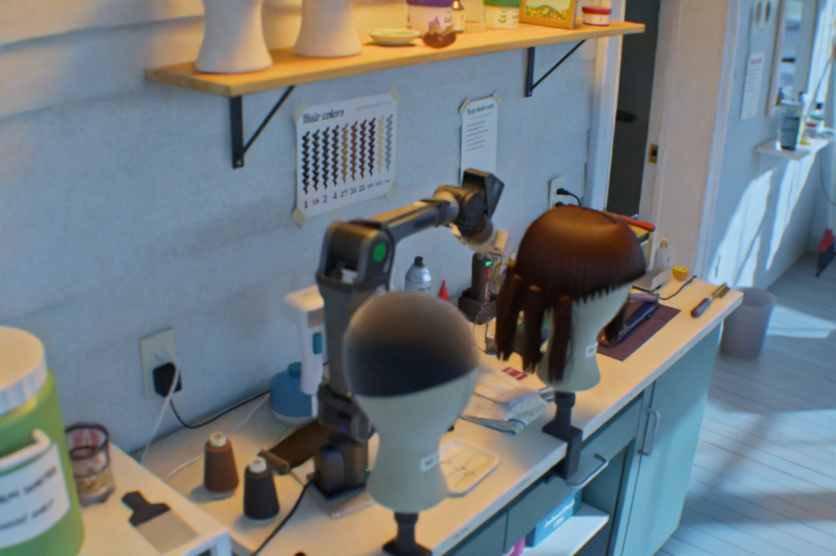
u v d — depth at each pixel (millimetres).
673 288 2208
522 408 1600
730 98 3261
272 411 1601
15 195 1184
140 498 1194
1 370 955
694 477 2934
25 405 951
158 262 1417
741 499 2812
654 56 4230
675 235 3410
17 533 969
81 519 1099
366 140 1726
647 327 1984
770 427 3231
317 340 1509
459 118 1946
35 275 1244
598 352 1868
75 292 1304
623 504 2050
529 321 1405
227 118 1444
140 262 1389
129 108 1293
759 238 4146
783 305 4302
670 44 3161
